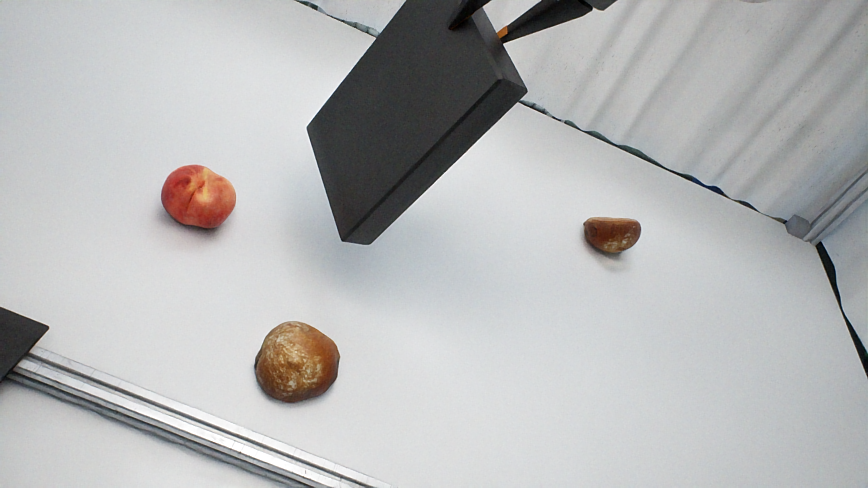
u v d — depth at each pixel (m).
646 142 1.551
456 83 0.705
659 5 1.326
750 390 1.089
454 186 1.187
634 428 0.934
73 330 0.729
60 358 0.670
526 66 1.461
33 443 0.633
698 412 1.006
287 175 1.042
